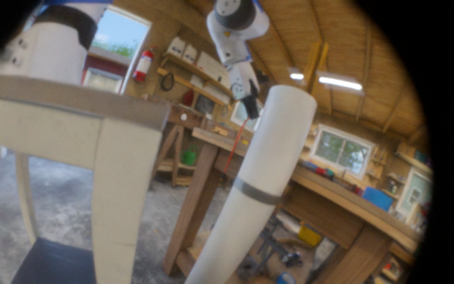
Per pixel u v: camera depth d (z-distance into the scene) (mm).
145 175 96
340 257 259
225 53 344
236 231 317
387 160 1530
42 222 694
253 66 2559
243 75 350
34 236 384
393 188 1370
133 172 93
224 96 2536
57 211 855
